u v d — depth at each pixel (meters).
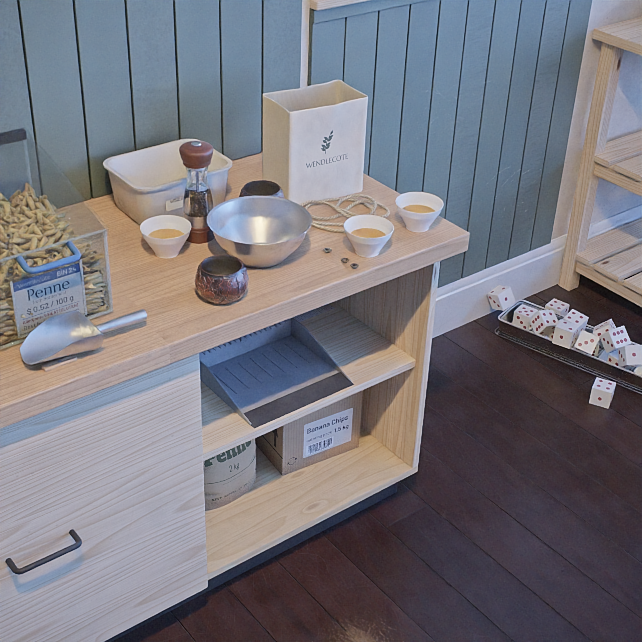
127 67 1.964
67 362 1.587
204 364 2.068
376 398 2.356
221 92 2.125
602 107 2.900
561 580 2.224
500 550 2.291
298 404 2.045
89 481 1.713
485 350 2.937
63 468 1.666
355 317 2.318
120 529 1.810
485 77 2.631
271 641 2.063
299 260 1.878
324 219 2.006
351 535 2.314
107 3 1.880
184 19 1.992
